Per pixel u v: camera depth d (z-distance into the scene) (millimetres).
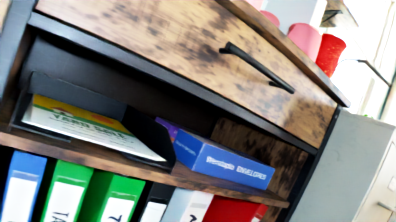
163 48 346
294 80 479
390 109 1631
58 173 406
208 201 575
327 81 495
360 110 1703
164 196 501
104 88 752
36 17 266
